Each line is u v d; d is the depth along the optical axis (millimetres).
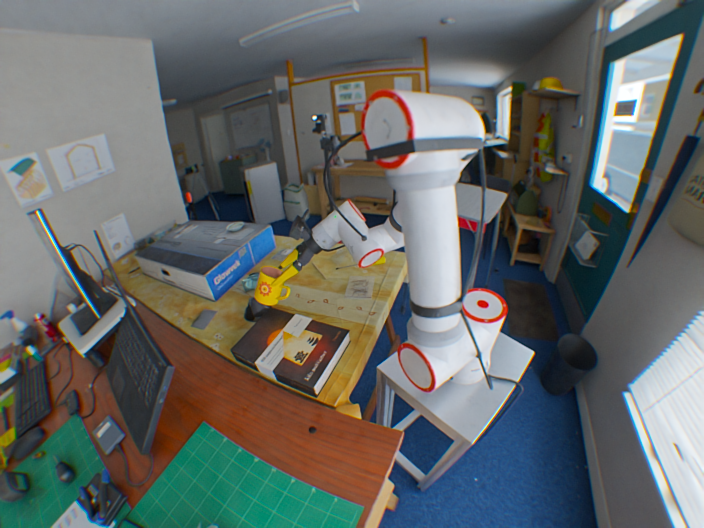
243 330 833
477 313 500
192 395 589
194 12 1054
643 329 658
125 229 1503
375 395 1095
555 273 1920
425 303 413
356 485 399
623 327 798
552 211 2035
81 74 882
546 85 1454
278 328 768
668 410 413
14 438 346
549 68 1724
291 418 548
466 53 2646
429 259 379
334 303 930
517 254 2282
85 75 906
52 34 661
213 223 1392
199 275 922
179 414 530
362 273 1077
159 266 1058
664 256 591
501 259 2397
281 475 417
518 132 2743
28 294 860
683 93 442
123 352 564
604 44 870
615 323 870
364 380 1442
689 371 383
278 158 4850
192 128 5136
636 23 599
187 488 361
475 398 531
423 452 1014
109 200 1332
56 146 891
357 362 702
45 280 957
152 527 275
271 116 4387
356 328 816
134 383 488
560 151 1767
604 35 843
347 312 884
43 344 695
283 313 826
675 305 512
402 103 276
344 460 451
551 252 2005
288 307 927
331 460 453
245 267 1131
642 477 434
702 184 396
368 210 3194
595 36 889
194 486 368
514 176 2801
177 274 1005
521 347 633
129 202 1496
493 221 3199
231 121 4761
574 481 675
